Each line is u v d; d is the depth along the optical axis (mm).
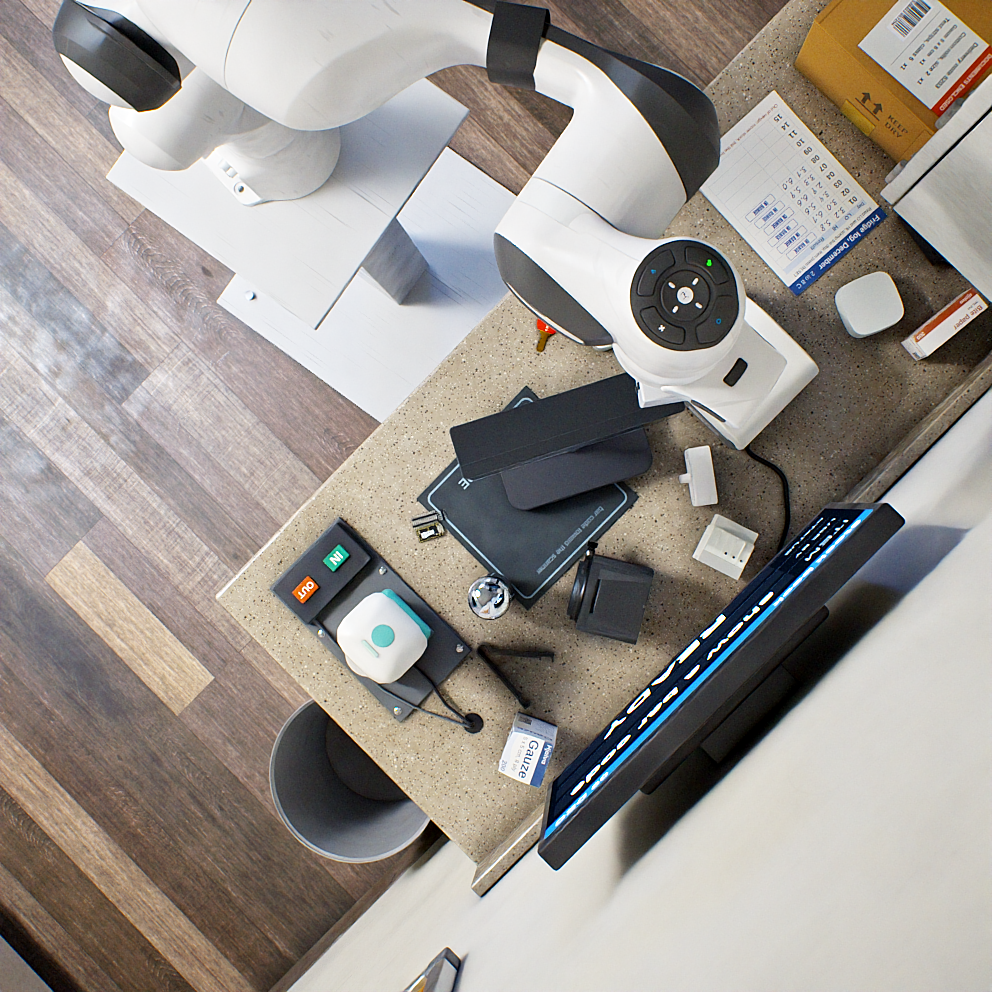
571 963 1006
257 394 2598
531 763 1507
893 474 1519
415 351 2561
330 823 2370
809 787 874
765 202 1620
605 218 849
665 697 1137
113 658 2619
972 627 863
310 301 1654
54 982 2625
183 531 2609
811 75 1598
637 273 813
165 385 2614
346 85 876
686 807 1103
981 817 622
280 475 2594
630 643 1550
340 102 887
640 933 921
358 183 1649
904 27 1457
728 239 1625
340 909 2579
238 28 865
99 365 2625
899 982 558
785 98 1620
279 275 1657
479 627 1647
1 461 2640
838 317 1614
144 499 2616
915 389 1606
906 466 1518
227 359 2604
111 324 2623
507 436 1295
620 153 846
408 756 1653
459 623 1649
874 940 610
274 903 2590
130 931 2613
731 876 858
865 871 683
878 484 1520
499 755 1644
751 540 1556
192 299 2610
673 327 814
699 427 1627
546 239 850
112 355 2623
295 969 2578
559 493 1603
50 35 2637
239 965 2595
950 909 573
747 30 2525
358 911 2540
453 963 1329
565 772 1263
